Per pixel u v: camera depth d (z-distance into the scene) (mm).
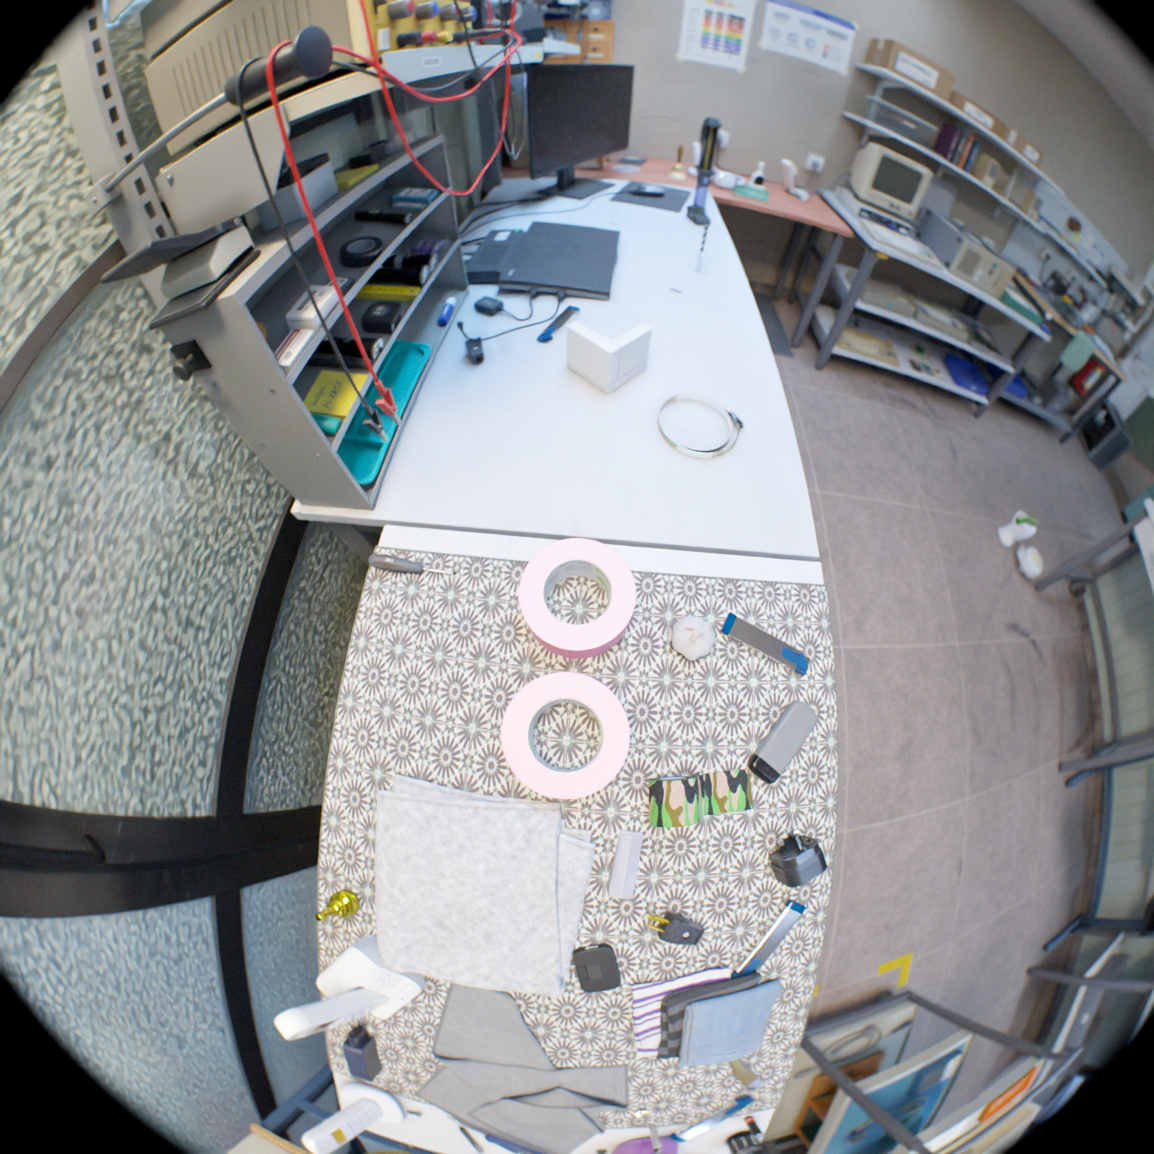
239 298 242
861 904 818
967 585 1317
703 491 594
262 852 456
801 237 1769
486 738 437
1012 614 1255
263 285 377
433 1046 233
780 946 317
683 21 843
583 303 800
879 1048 409
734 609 515
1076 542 1450
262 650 551
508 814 381
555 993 271
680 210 1094
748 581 532
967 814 907
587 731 446
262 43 92
